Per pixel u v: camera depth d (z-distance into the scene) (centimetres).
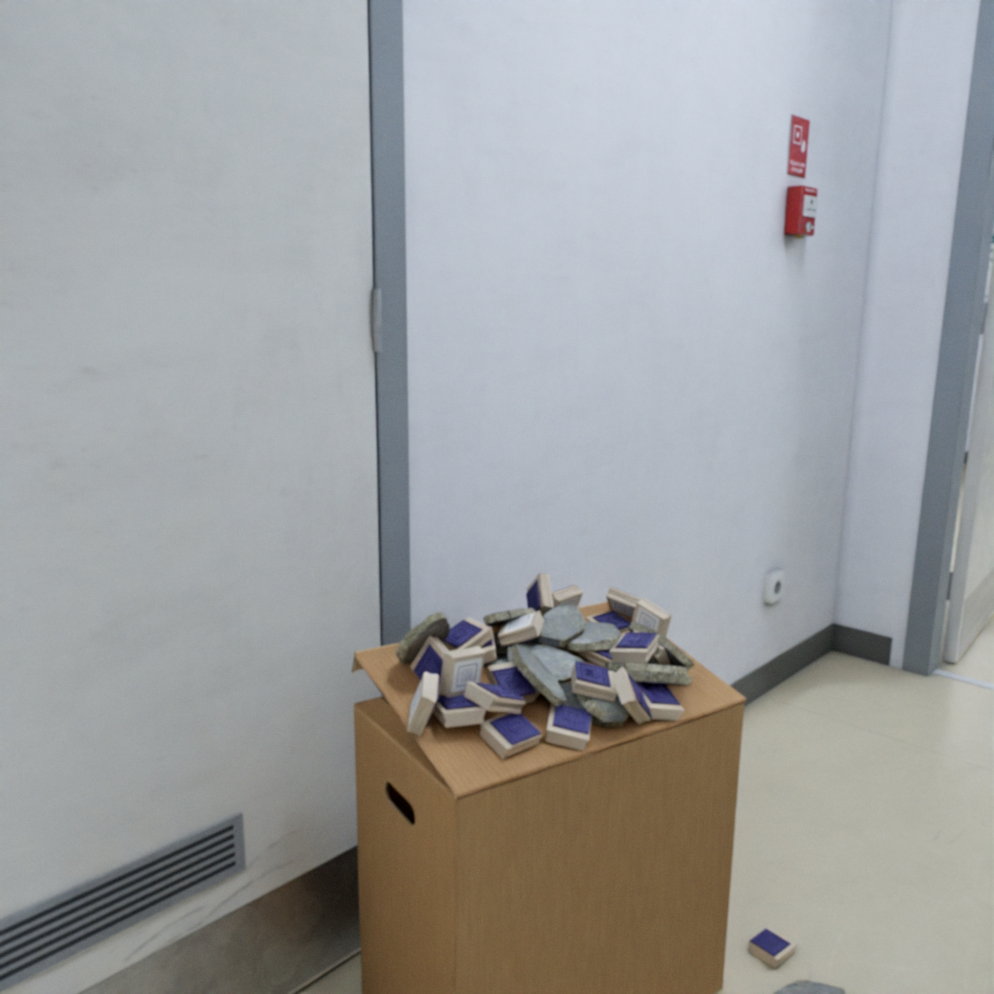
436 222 136.9
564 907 118.6
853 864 174.7
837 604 281.0
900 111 246.5
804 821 189.2
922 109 242.6
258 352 117.1
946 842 182.2
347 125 121.6
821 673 266.0
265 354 118.0
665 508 198.6
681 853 130.0
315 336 123.2
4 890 104.0
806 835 184.2
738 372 213.0
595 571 182.6
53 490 100.9
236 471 117.5
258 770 127.8
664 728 122.8
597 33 157.1
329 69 118.2
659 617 139.5
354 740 140.4
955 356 245.4
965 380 245.7
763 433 227.4
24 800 104.0
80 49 95.7
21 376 96.6
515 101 145.1
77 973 112.3
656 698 123.6
